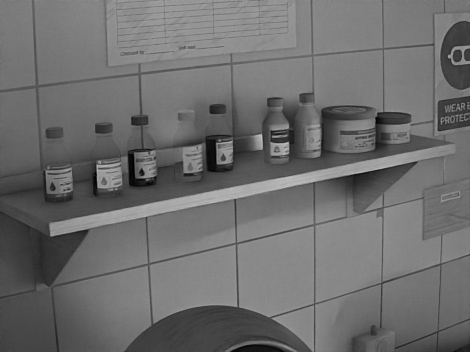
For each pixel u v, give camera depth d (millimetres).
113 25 1642
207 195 1553
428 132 2168
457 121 2218
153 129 1732
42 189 1597
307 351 1452
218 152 1664
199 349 1341
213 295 1878
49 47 1582
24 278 1625
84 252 1689
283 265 1973
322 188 2001
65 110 1620
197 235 1830
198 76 1771
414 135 1980
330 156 1794
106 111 1668
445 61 2159
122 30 1655
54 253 1586
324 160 1761
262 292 1951
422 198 2195
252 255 1919
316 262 2026
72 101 1625
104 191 1520
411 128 2132
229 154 1674
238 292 1916
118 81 1672
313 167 1706
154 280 1789
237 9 1792
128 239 1740
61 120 1619
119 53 1659
